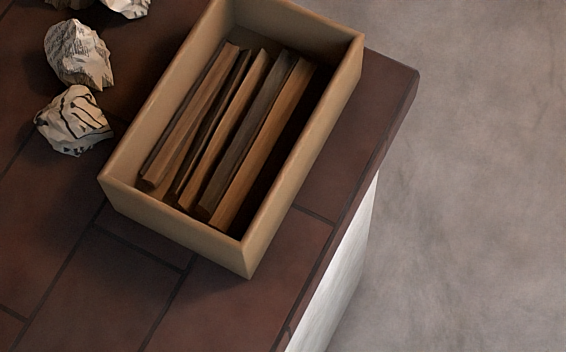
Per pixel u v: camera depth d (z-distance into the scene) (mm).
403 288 1724
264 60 992
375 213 1788
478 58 1921
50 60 987
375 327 1696
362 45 935
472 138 1846
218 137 952
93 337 896
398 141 1849
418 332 1689
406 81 999
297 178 916
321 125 914
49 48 989
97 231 941
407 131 1857
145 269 922
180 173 943
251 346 887
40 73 1020
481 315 1698
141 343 892
